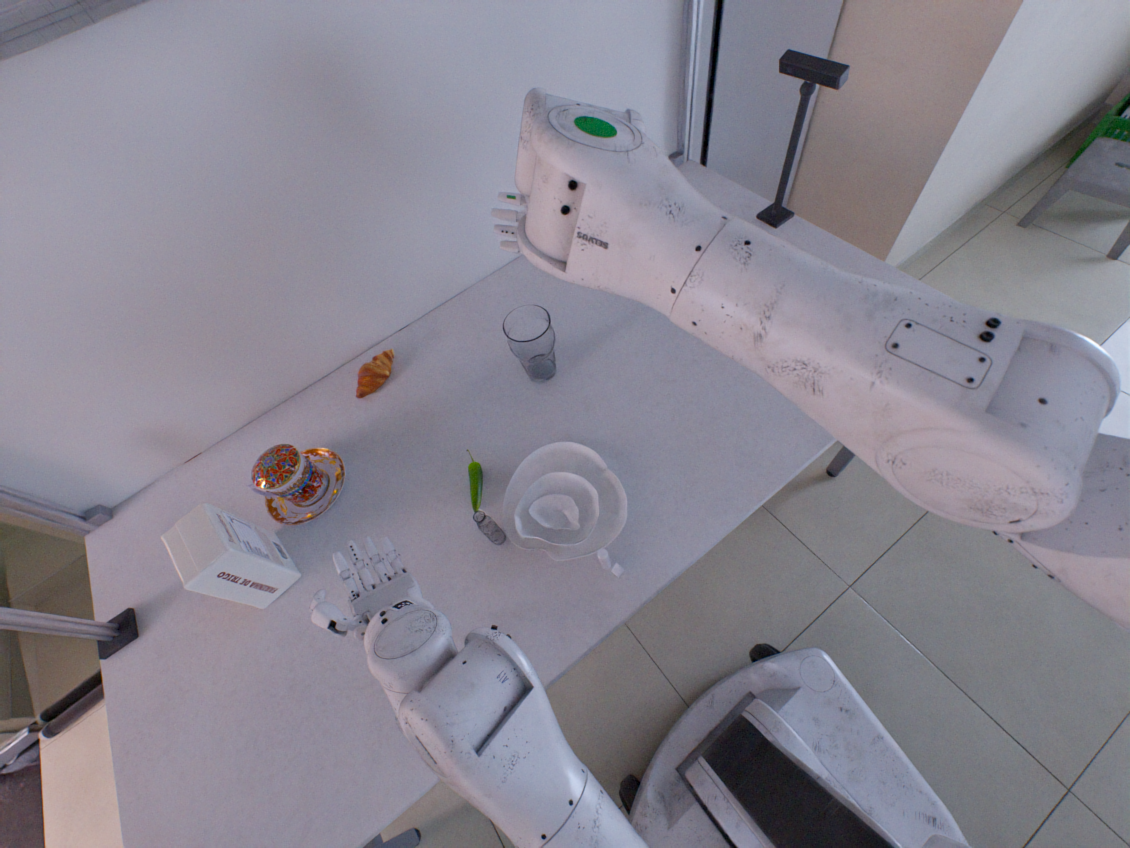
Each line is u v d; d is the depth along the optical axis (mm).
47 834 1347
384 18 722
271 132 731
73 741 1465
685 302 307
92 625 788
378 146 832
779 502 1518
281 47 675
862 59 1410
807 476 1548
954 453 246
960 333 255
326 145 785
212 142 697
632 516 805
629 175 297
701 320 308
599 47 955
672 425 881
